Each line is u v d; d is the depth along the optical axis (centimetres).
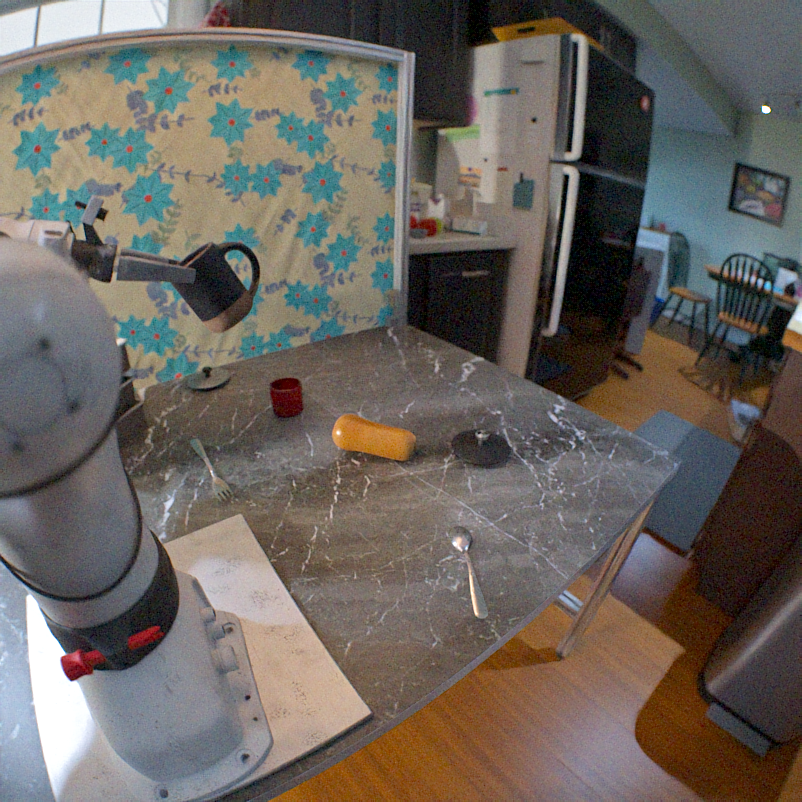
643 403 232.3
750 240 312.6
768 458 88.8
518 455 66.8
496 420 76.1
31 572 18.4
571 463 65.1
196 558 45.1
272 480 59.8
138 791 21.2
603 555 133.8
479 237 149.1
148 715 22.4
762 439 89.4
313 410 77.5
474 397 83.4
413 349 104.4
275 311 97.4
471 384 88.4
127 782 21.6
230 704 28.1
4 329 9.7
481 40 141.1
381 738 83.2
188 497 55.4
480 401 82.1
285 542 49.7
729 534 102.9
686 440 194.5
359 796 70.3
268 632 37.8
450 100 141.4
